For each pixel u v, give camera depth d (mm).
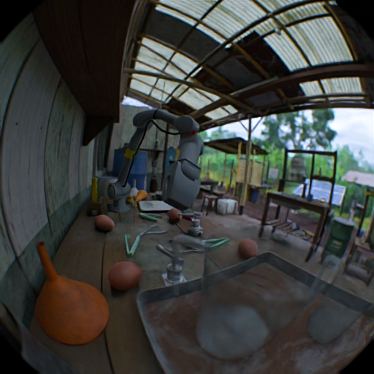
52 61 137
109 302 191
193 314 197
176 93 3894
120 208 671
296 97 1956
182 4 920
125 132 2066
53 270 124
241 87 2694
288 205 1873
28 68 74
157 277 292
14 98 78
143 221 621
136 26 1315
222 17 1063
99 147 1082
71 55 147
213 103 3146
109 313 165
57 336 67
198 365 94
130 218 618
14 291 65
